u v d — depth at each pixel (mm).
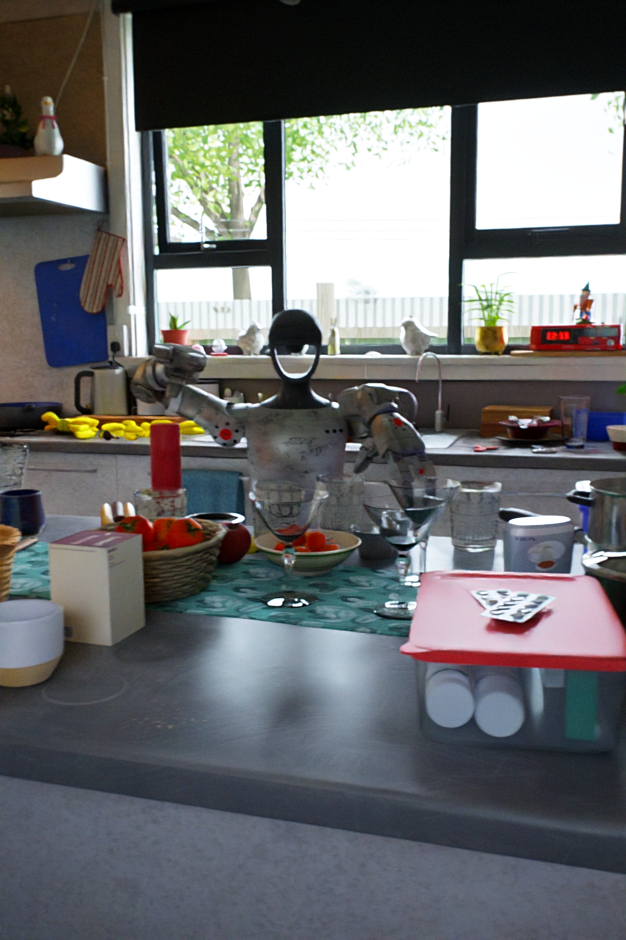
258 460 1870
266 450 1862
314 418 1866
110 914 1198
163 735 846
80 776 821
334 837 1083
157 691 950
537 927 1024
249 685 964
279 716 886
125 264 3498
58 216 3572
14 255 3657
